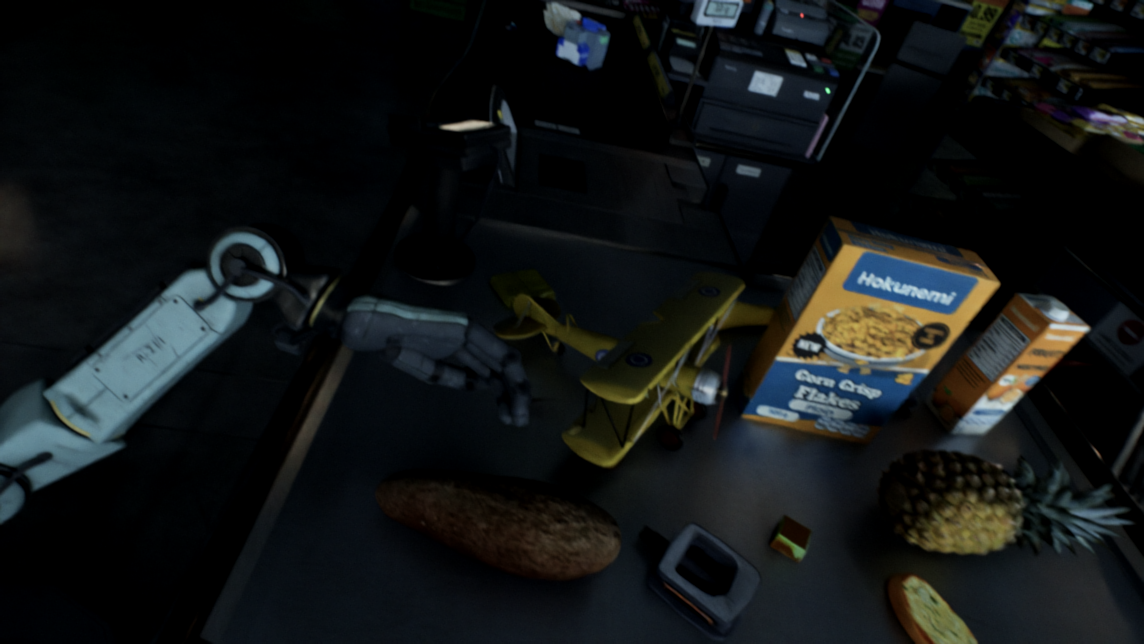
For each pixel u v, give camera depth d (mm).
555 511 604
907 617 679
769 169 2285
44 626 1026
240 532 579
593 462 713
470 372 711
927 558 767
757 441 858
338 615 571
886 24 7640
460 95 1528
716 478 792
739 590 651
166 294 592
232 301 597
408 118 866
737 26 2599
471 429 768
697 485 777
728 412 890
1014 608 738
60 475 629
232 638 538
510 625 597
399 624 576
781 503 784
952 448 935
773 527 753
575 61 1858
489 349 645
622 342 739
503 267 1039
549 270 1061
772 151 2220
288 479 659
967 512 702
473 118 1442
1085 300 2379
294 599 573
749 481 800
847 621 678
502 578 631
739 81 2086
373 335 609
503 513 597
